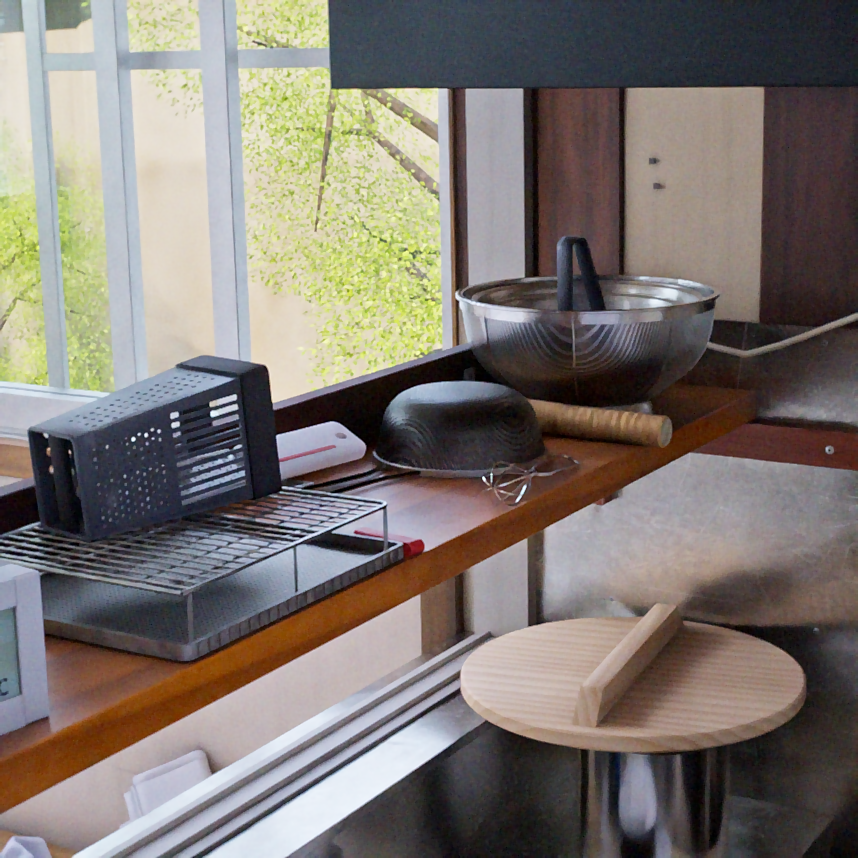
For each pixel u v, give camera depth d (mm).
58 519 1167
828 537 1765
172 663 1020
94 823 2407
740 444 1771
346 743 1676
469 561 1289
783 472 1777
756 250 1746
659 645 1763
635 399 1631
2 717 918
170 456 1159
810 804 1835
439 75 1040
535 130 1847
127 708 968
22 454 2314
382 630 2083
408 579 1216
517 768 1823
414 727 1735
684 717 1596
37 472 1148
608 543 1899
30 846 2363
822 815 1826
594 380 1611
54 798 2439
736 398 1736
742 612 1832
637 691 1662
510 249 1867
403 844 1633
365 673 2109
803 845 1759
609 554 1901
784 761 1841
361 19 1060
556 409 1577
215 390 1177
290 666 2169
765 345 1760
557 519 1408
